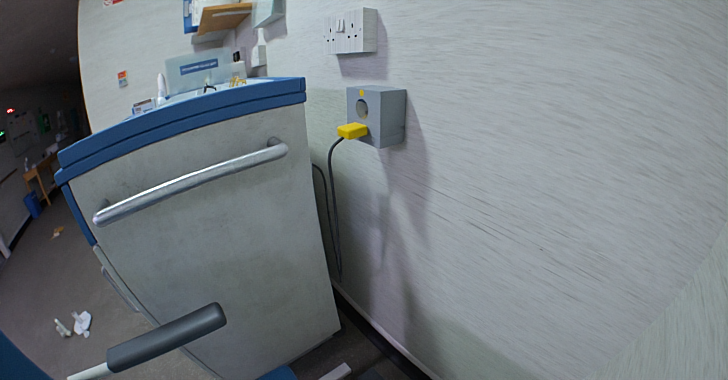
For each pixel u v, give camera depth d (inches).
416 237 20.58
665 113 5.24
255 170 16.56
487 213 14.51
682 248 5.44
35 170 43.65
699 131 3.99
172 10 43.31
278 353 25.59
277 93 15.26
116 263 10.05
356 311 39.22
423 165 17.29
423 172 17.52
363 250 28.88
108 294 32.54
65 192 6.28
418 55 14.16
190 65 21.25
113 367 5.80
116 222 9.73
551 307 12.42
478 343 18.82
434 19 12.24
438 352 24.49
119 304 31.74
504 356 16.74
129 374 19.88
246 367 22.40
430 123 15.53
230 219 16.36
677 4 2.65
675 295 5.67
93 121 37.51
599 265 9.49
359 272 32.19
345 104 21.75
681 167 5.14
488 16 9.92
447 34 12.10
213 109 12.64
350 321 40.30
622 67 6.18
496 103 11.70
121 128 8.54
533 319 13.71
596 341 9.95
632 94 6.27
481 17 10.22
